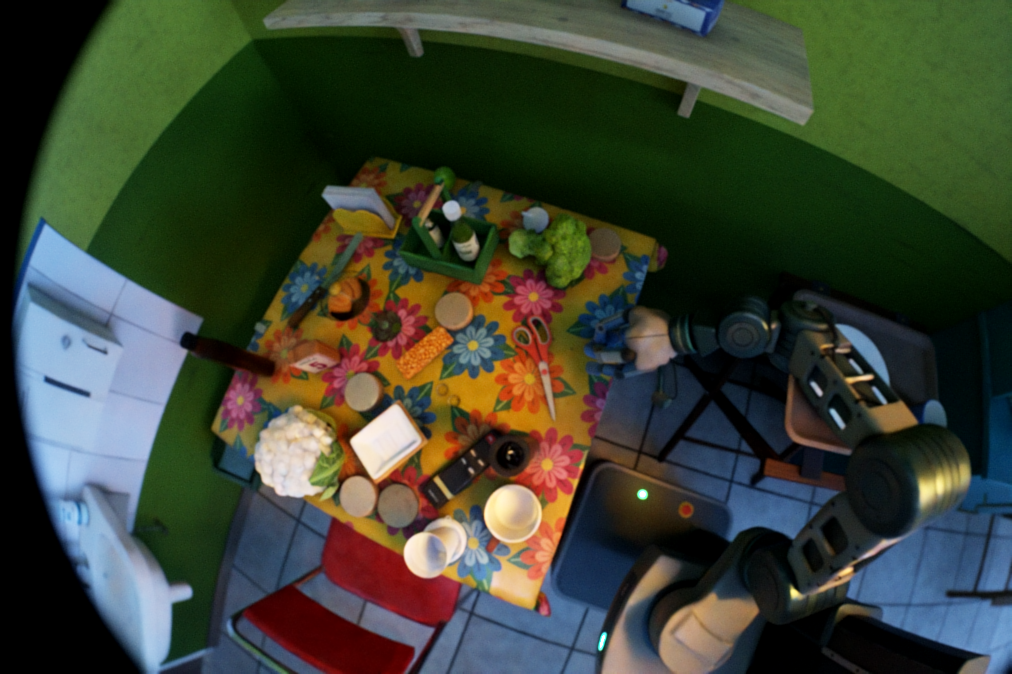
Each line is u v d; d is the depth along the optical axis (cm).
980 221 47.4
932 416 57.9
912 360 67.3
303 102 87.2
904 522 21.4
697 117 58.9
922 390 64.7
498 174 94.3
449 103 75.0
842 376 32.5
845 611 38.0
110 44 27.0
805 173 59.9
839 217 65.2
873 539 25.1
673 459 132.9
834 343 36.1
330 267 74.2
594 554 98.3
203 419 88.8
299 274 73.3
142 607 33.3
